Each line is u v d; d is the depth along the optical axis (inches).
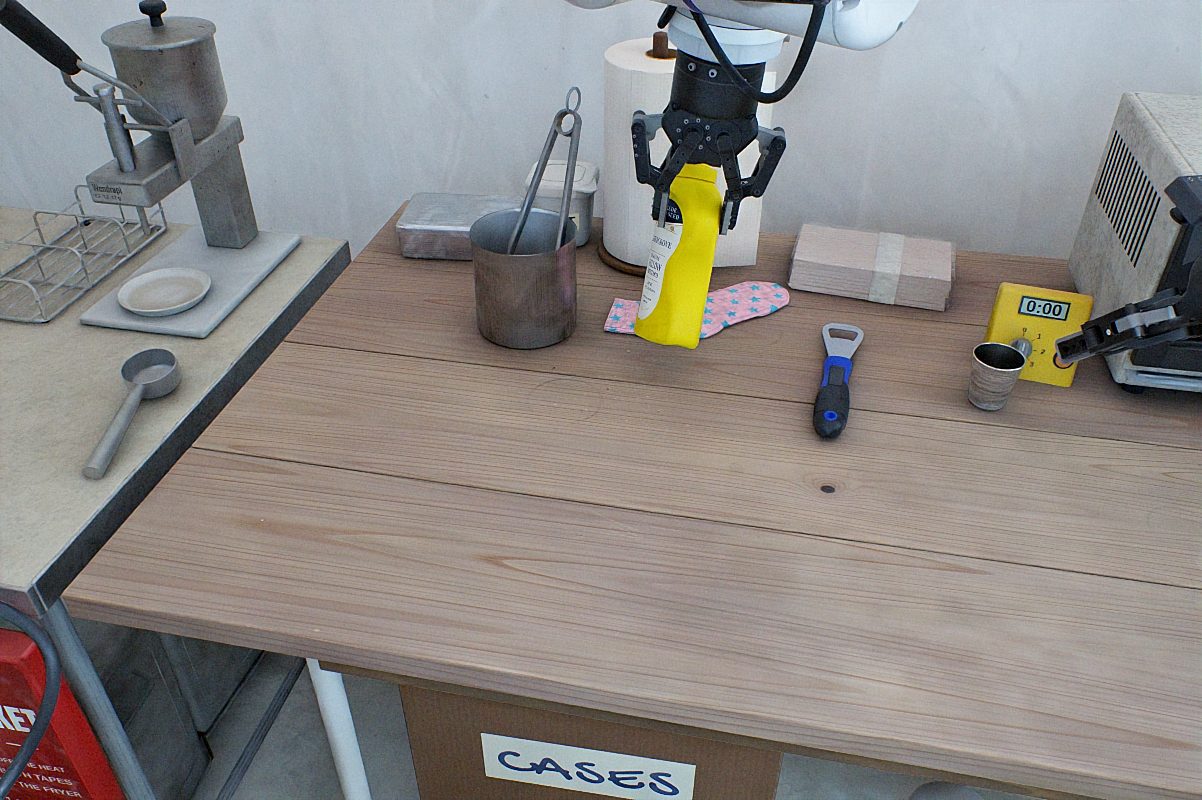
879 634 27.32
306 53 52.30
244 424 35.34
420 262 45.59
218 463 33.51
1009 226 50.19
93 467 32.47
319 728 56.46
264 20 51.78
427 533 30.67
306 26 51.36
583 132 51.57
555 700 26.59
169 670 49.40
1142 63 44.63
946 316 41.52
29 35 32.30
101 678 43.55
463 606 28.19
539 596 28.50
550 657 26.67
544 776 35.90
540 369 38.23
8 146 60.02
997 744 24.43
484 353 39.17
